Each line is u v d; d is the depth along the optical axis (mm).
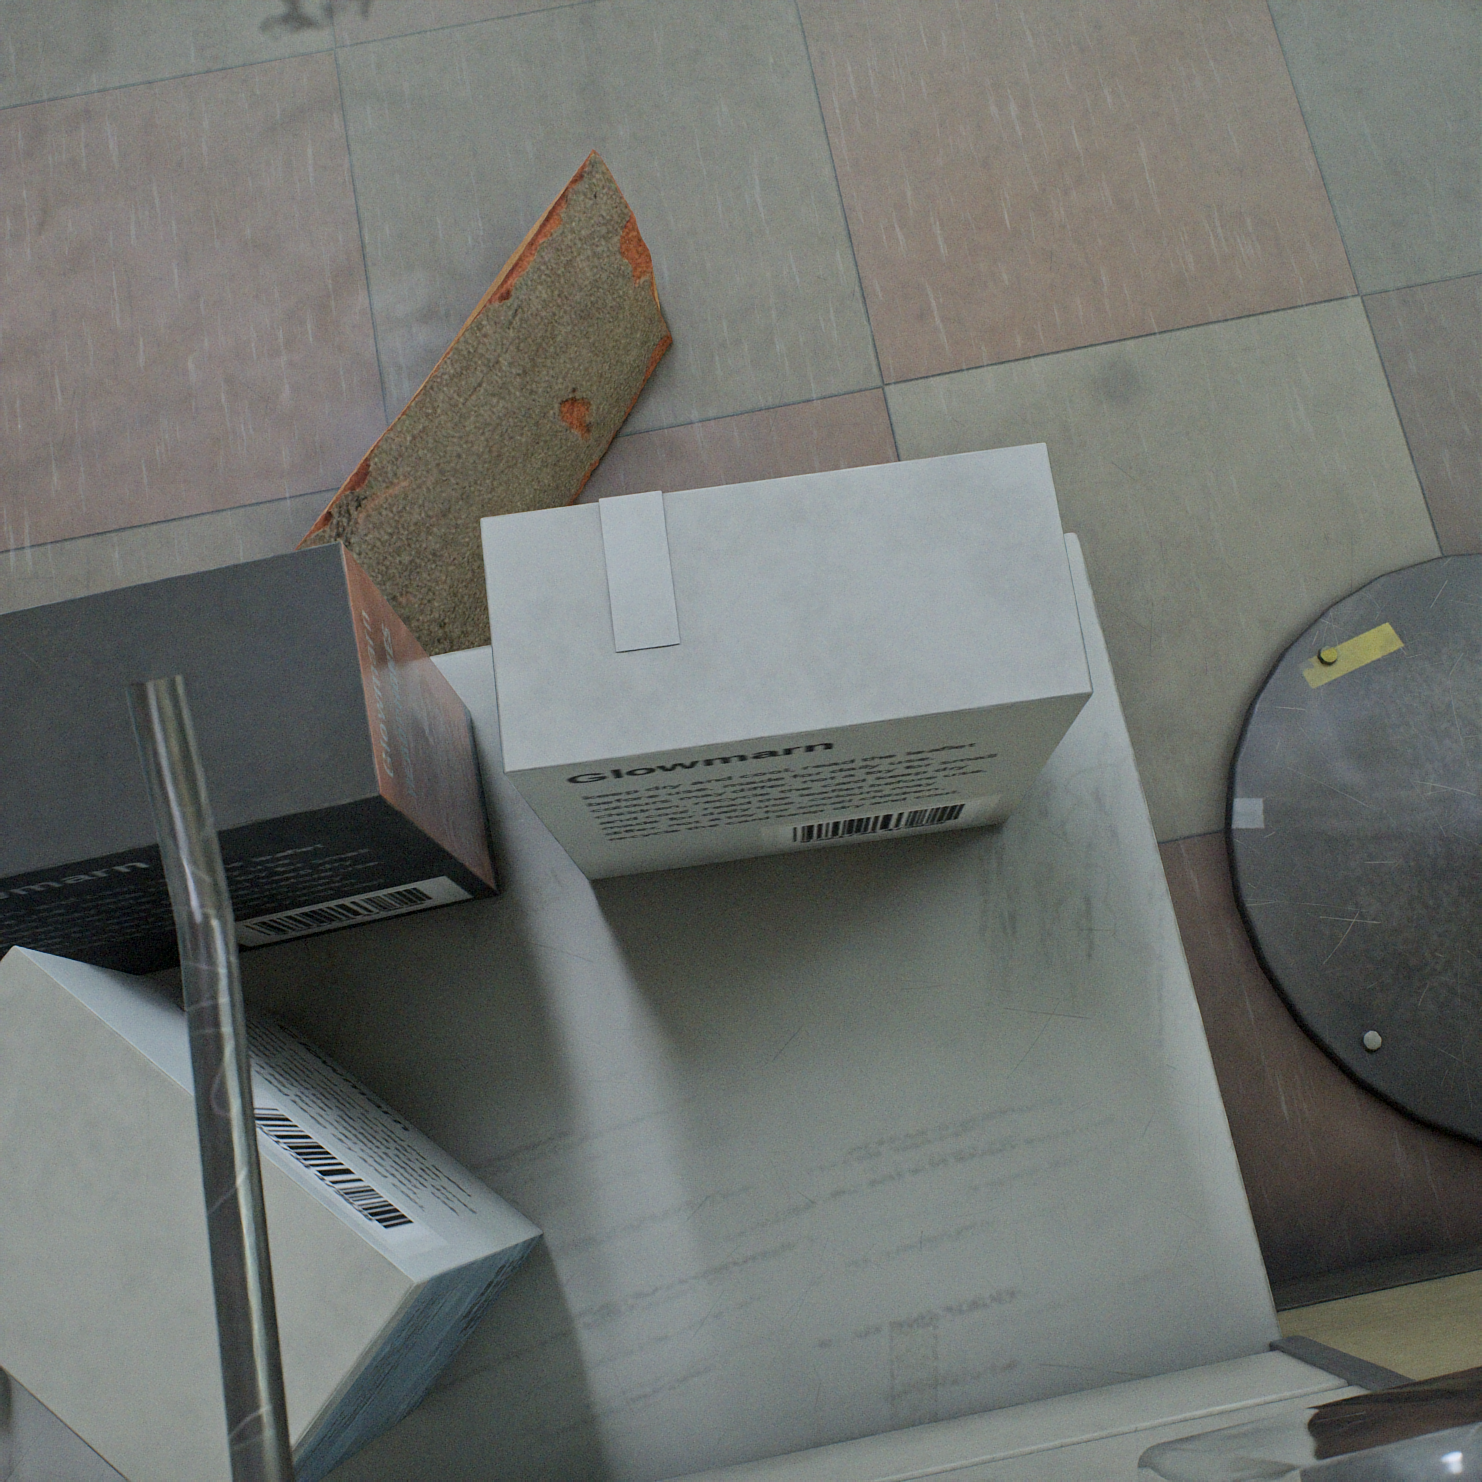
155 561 980
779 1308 587
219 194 1042
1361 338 1003
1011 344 1006
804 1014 614
